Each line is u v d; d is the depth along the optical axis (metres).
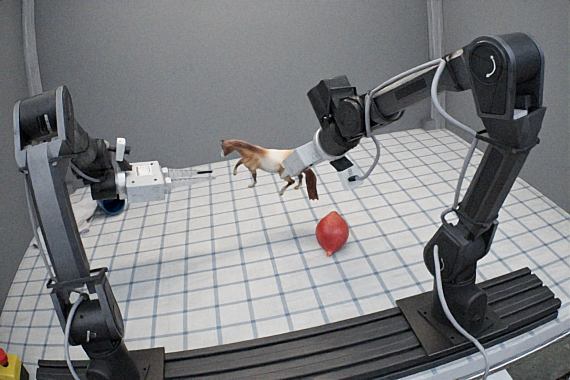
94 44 1.236
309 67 1.429
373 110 0.642
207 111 1.410
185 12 1.272
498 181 0.501
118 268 0.954
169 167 1.451
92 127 1.336
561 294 0.728
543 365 1.553
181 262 0.963
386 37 1.444
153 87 1.338
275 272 0.905
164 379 0.608
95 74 1.274
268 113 1.458
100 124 1.339
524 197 1.074
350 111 0.673
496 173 0.497
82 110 1.306
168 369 0.622
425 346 0.620
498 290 0.717
